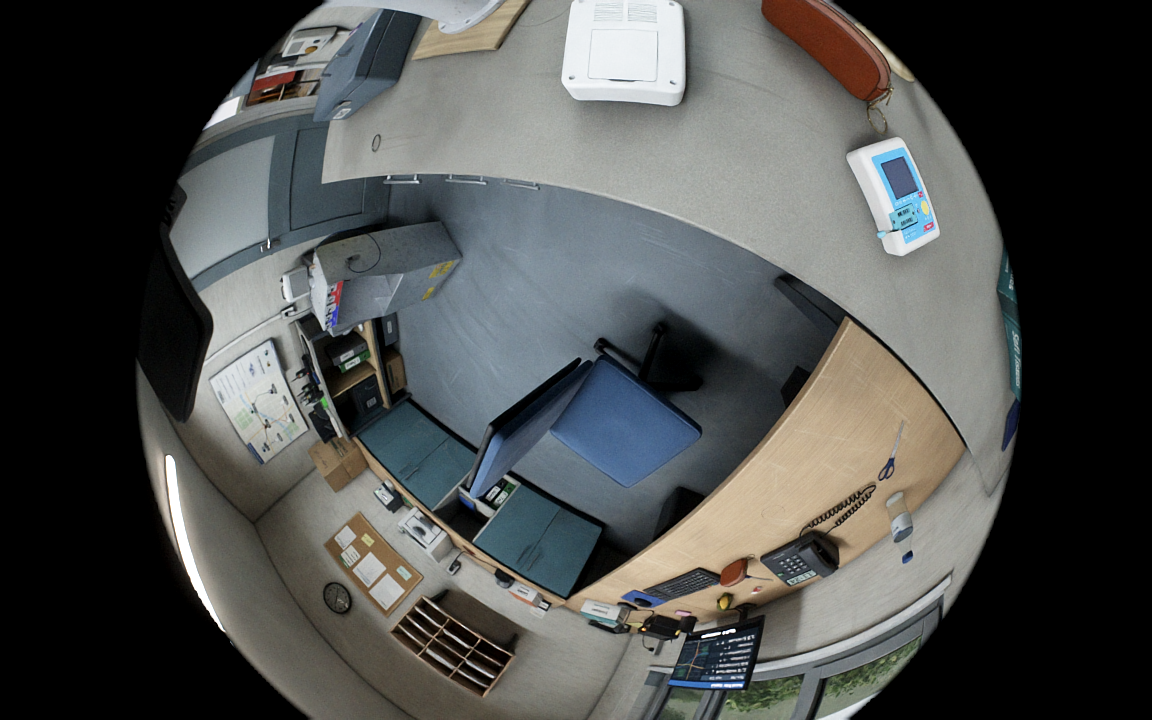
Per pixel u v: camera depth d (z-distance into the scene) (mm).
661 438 895
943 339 92
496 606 1613
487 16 116
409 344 2192
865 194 101
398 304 1448
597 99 152
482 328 1690
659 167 178
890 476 316
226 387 812
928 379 115
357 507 1849
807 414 393
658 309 1179
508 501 2039
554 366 1573
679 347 1213
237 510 806
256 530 973
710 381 1214
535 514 2005
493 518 1888
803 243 154
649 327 1234
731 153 148
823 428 385
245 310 896
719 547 645
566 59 118
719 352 1137
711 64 108
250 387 1063
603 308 1290
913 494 277
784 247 163
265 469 1257
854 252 132
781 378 1045
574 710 904
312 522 1479
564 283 1316
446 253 1423
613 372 878
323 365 1809
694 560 721
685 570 770
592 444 1058
